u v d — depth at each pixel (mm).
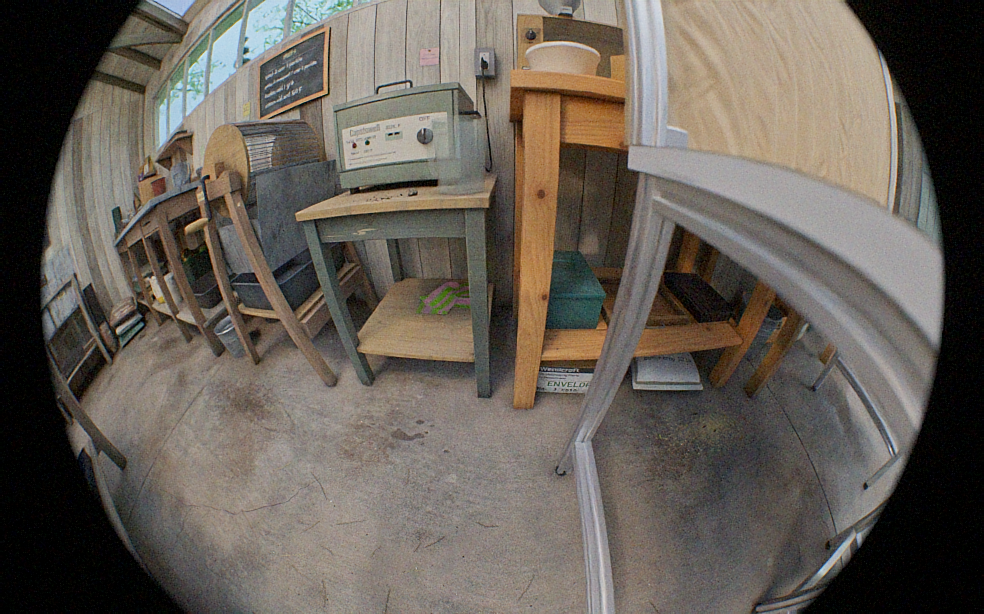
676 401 697
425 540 389
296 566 229
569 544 373
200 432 439
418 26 654
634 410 700
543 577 305
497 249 1117
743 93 172
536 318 572
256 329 1032
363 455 578
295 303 716
